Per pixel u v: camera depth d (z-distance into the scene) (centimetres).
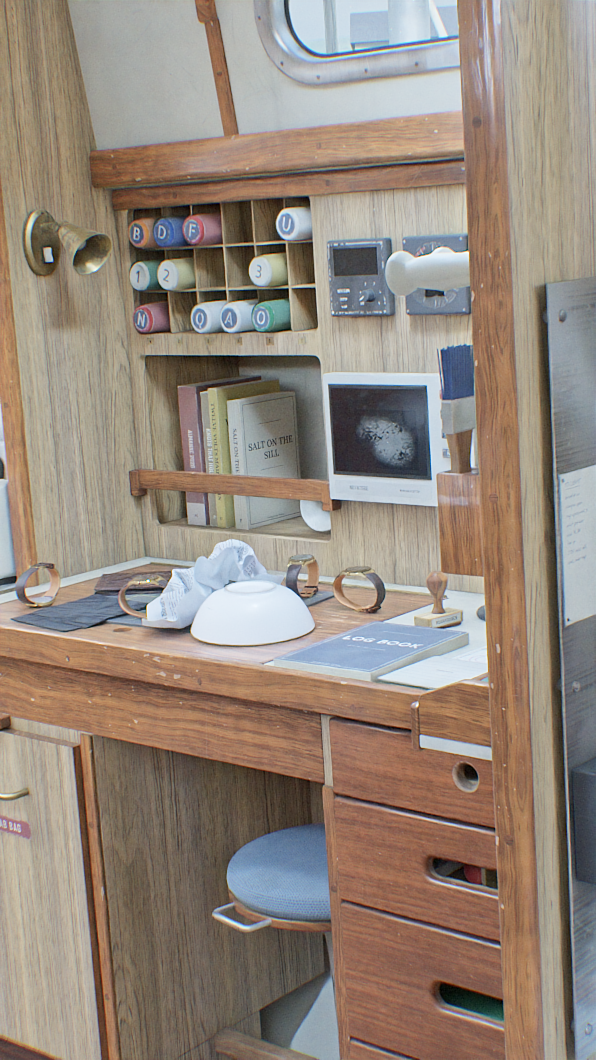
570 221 153.5
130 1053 243.8
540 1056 158.1
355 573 238.2
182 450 285.9
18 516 270.2
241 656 219.7
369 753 199.3
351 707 198.0
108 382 282.2
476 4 141.1
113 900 239.1
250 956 262.4
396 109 237.0
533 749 154.9
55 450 274.5
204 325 269.9
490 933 192.3
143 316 278.9
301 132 246.4
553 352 149.9
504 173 143.6
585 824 157.2
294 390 295.1
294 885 226.9
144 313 278.6
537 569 153.3
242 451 277.1
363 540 259.1
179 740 222.7
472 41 142.0
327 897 223.7
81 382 277.7
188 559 284.5
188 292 282.0
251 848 241.4
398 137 235.5
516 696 151.3
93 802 235.2
